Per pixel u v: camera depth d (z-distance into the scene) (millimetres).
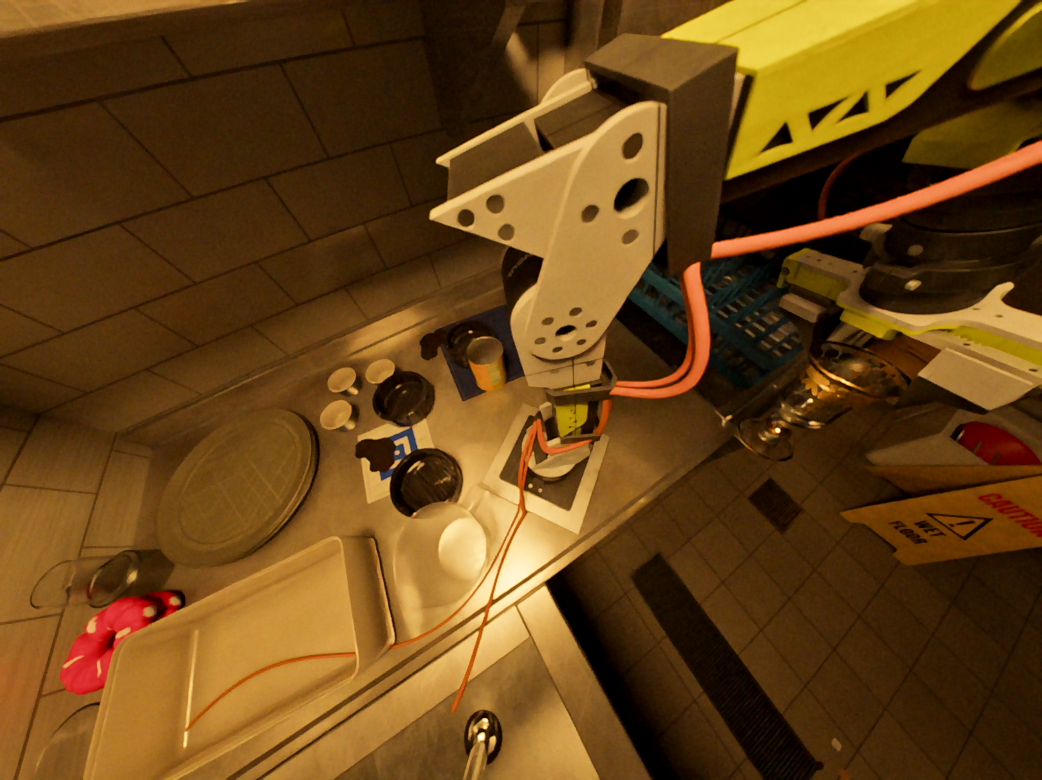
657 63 66
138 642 319
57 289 338
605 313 124
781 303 246
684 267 97
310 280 509
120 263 354
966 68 59
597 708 309
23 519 357
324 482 502
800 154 73
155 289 395
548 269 99
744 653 929
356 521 462
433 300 685
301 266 483
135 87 266
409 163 453
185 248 381
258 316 505
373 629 334
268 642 368
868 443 1305
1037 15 51
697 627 988
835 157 75
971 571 994
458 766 464
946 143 108
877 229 163
